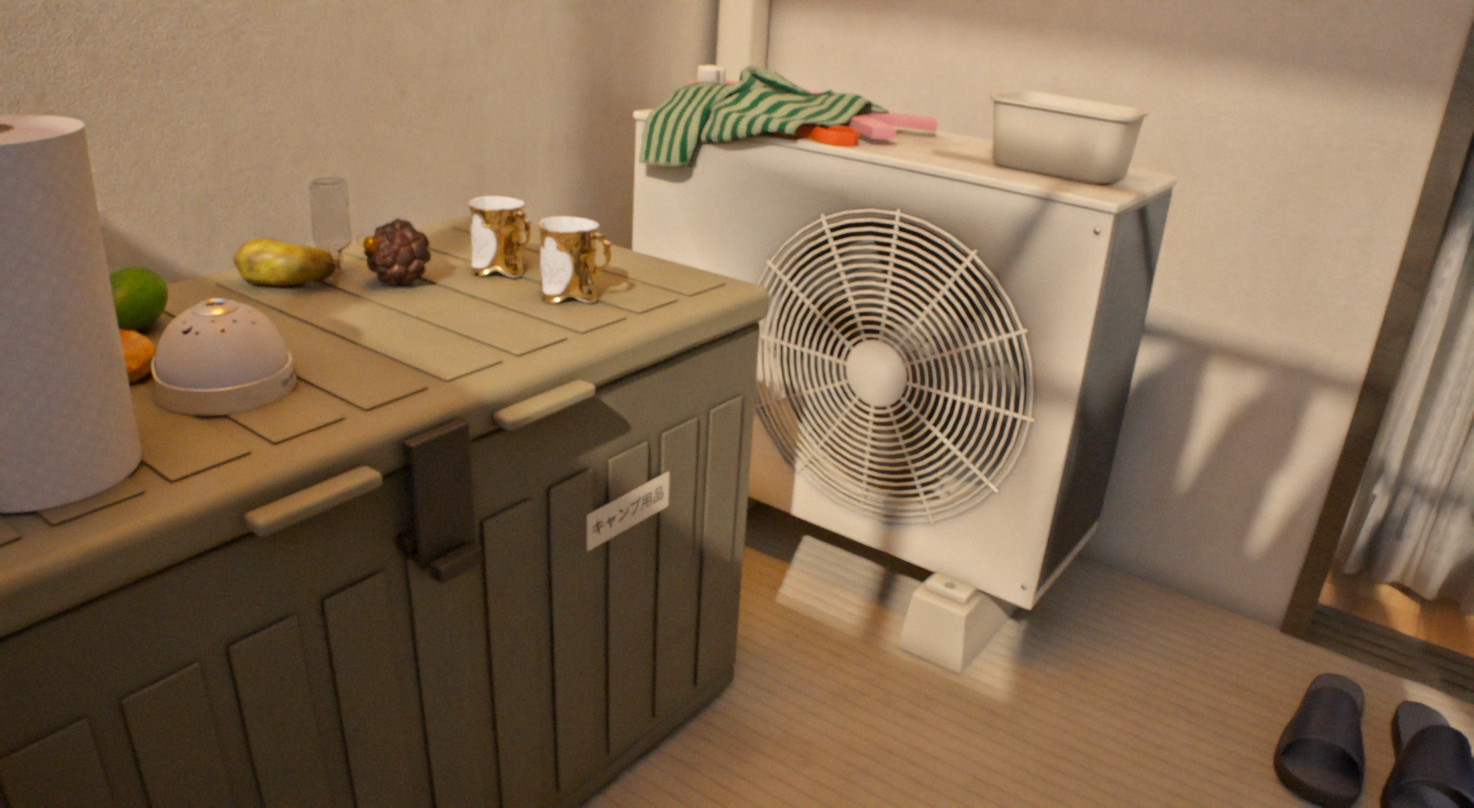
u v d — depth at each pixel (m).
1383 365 1.368
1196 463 1.581
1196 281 1.496
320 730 0.804
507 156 1.498
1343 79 1.293
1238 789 1.252
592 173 1.656
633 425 1.029
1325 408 1.439
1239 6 1.340
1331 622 1.602
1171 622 1.586
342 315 0.975
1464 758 1.207
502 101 1.457
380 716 0.850
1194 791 1.247
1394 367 1.360
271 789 0.772
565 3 1.494
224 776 0.731
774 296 1.528
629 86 1.662
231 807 0.744
